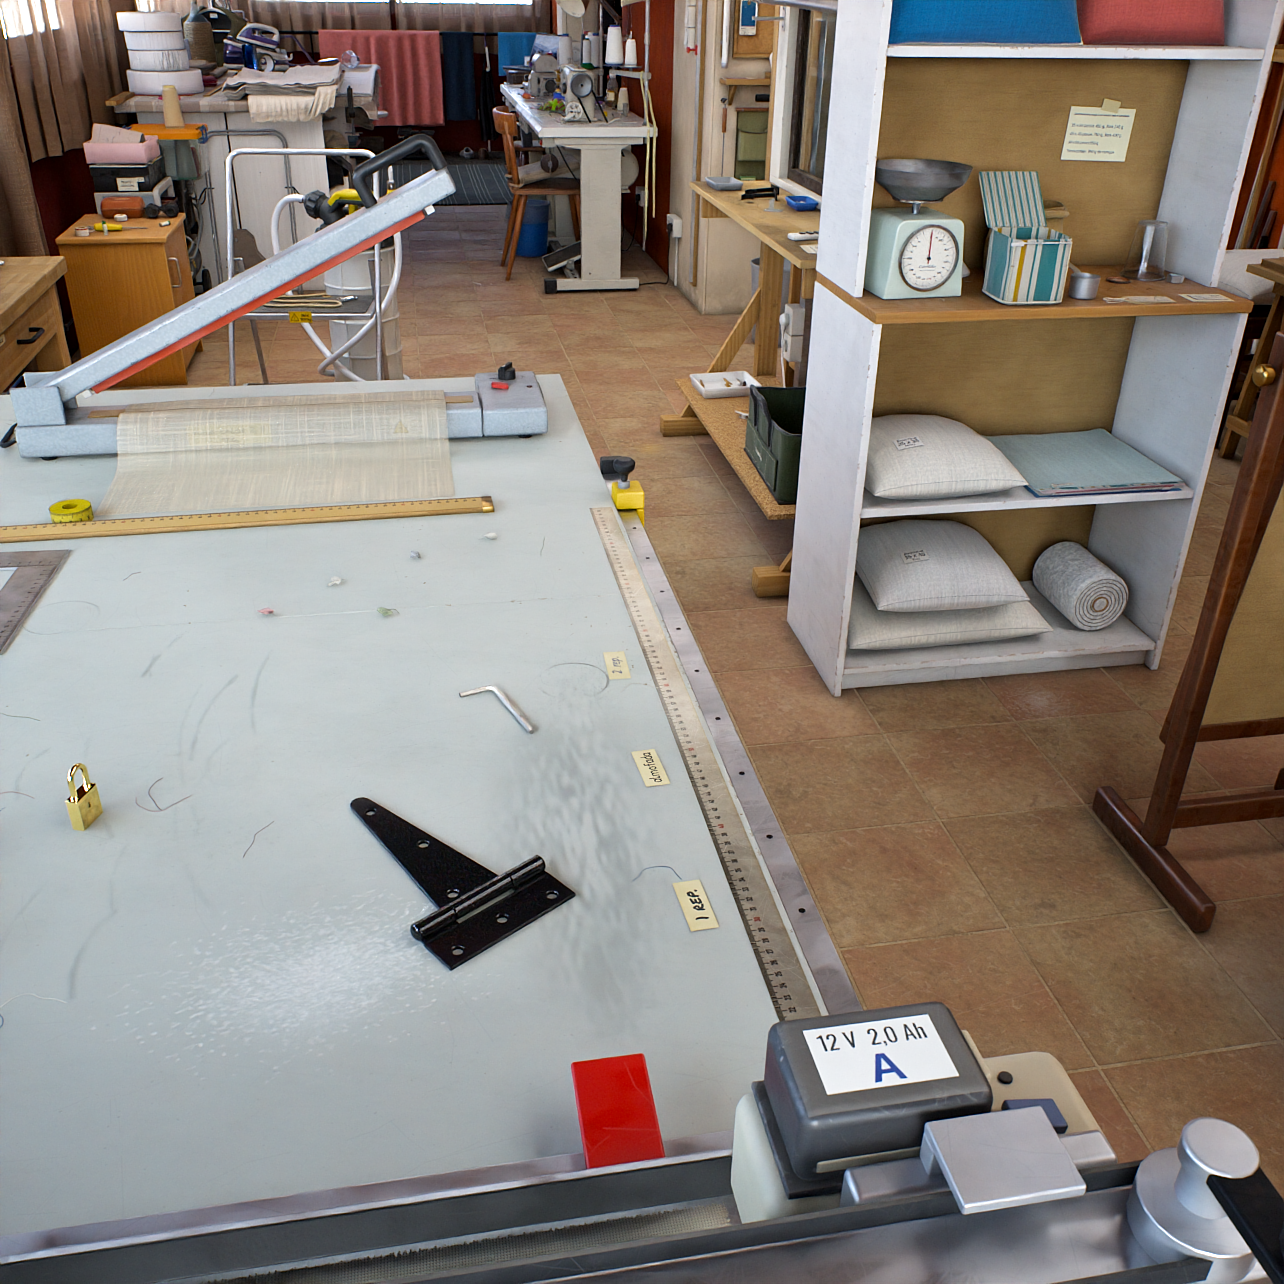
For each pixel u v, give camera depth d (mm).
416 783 918
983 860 2228
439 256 6784
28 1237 567
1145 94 2562
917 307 2343
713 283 5667
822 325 2606
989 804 2379
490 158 10261
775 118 3762
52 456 1490
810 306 3876
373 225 1441
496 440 1586
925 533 2771
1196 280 2579
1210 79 2486
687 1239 393
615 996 731
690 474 3911
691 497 3740
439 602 1180
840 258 2466
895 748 2546
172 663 1069
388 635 1120
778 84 3707
